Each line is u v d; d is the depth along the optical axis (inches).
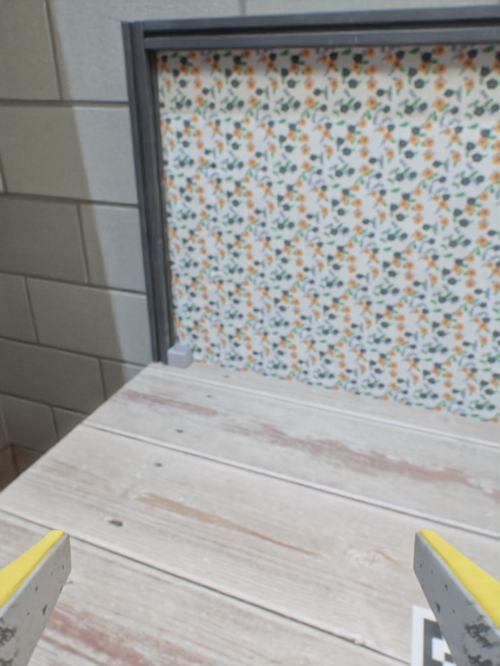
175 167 33.90
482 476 28.37
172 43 29.00
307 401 35.23
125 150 38.34
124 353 47.36
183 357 38.77
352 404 34.95
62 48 36.67
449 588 3.95
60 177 41.48
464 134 26.89
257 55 29.03
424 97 26.85
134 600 21.08
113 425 32.34
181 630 19.91
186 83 31.23
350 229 31.30
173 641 19.50
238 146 31.70
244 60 29.41
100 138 38.66
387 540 24.14
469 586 3.74
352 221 31.04
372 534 24.46
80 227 43.09
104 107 37.60
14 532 24.29
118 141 38.23
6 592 3.60
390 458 29.70
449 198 28.47
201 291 37.35
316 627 20.10
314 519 25.29
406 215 29.72
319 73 28.23
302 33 26.64
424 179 28.54
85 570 22.38
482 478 28.22
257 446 30.57
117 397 35.38
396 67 26.74
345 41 25.75
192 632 19.84
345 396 35.89
